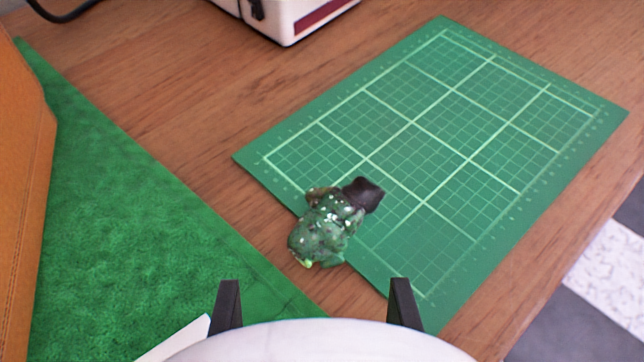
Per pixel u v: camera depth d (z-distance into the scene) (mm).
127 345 235
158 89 359
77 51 388
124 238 274
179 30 405
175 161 315
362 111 338
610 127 327
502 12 418
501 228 277
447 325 245
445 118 333
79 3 432
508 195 292
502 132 325
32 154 271
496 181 299
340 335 73
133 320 243
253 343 72
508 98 346
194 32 403
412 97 347
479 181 299
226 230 276
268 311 246
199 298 251
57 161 310
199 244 271
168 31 404
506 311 249
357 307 251
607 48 386
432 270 261
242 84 362
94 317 244
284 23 363
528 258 268
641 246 1095
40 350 234
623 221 1138
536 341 962
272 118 339
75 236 275
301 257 252
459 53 378
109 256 266
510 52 379
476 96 347
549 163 307
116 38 399
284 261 268
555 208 289
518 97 346
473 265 263
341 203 259
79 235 275
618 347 953
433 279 257
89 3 422
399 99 346
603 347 954
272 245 275
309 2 368
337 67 373
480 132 325
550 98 345
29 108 279
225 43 393
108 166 307
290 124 331
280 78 366
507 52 379
